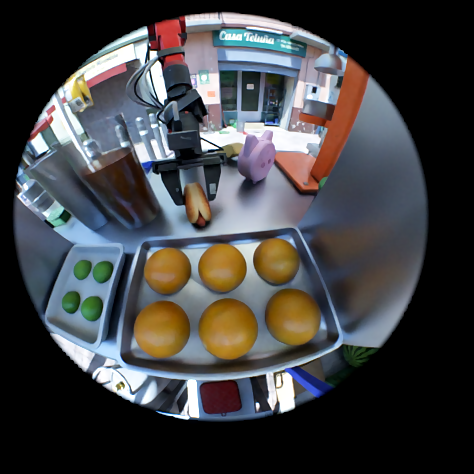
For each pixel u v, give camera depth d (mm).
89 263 177
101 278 155
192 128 206
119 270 168
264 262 159
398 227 52
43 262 120
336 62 124
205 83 2722
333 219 121
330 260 126
